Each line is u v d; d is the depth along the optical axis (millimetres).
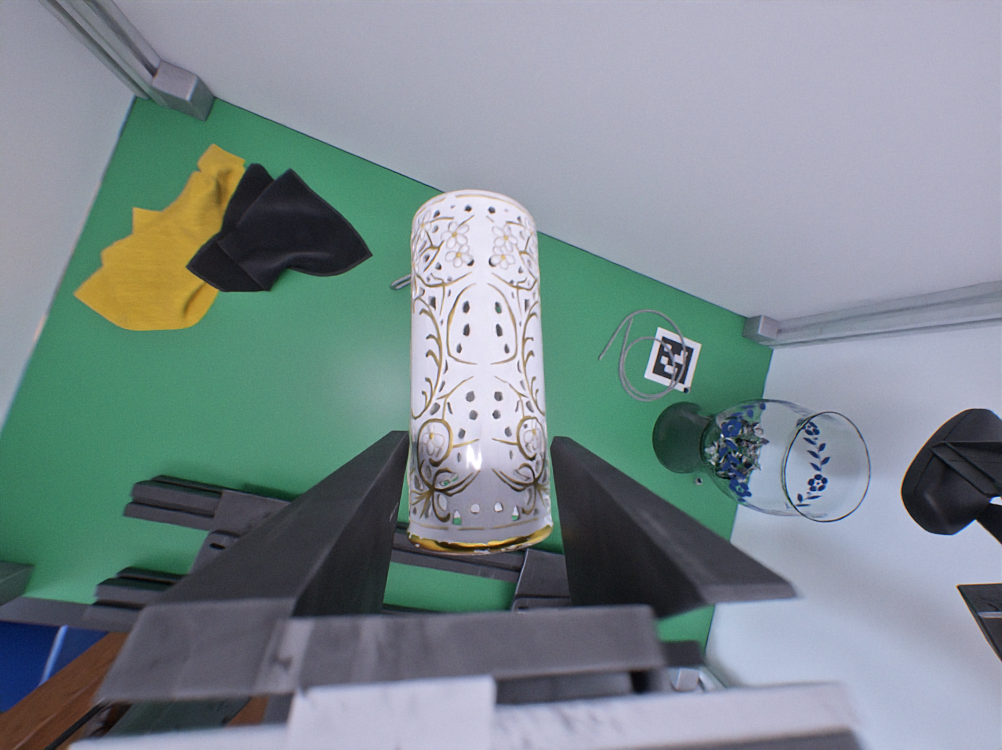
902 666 395
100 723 1053
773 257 456
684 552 67
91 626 421
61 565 413
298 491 473
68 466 416
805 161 311
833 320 542
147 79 406
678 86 279
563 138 362
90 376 422
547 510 148
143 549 432
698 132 313
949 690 360
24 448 407
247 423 460
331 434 484
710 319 634
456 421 135
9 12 314
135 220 431
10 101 331
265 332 467
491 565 500
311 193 480
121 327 430
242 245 443
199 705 238
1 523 401
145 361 435
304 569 54
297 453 473
